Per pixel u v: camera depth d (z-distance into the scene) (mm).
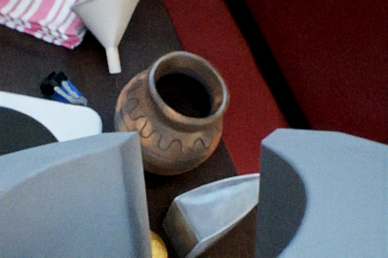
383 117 720
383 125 724
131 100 410
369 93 736
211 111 403
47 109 438
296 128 1015
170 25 630
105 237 71
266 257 64
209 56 1019
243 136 939
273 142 62
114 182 71
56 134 429
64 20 550
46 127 414
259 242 69
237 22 1148
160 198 494
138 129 402
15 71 508
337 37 775
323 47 812
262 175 64
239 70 1031
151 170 442
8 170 52
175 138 397
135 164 89
